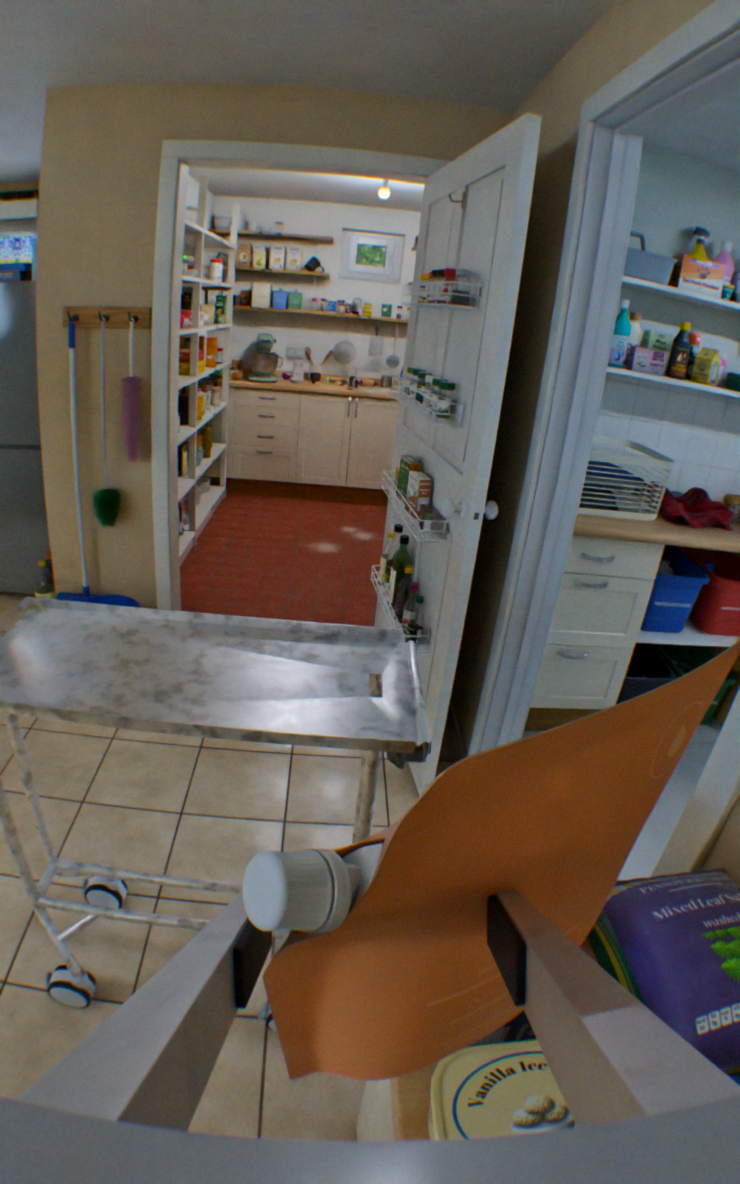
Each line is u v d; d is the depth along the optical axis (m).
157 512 2.522
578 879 0.151
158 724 0.849
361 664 1.088
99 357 2.255
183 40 1.481
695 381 2.252
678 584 2.236
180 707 0.913
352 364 4.910
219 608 3.110
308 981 0.139
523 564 1.688
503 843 0.126
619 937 0.545
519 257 1.355
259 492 4.871
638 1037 0.064
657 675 2.565
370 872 0.112
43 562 2.652
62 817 1.729
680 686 0.132
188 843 1.729
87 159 1.933
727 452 2.558
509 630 1.773
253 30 1.425
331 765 2.139
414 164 2.024
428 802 0.110
